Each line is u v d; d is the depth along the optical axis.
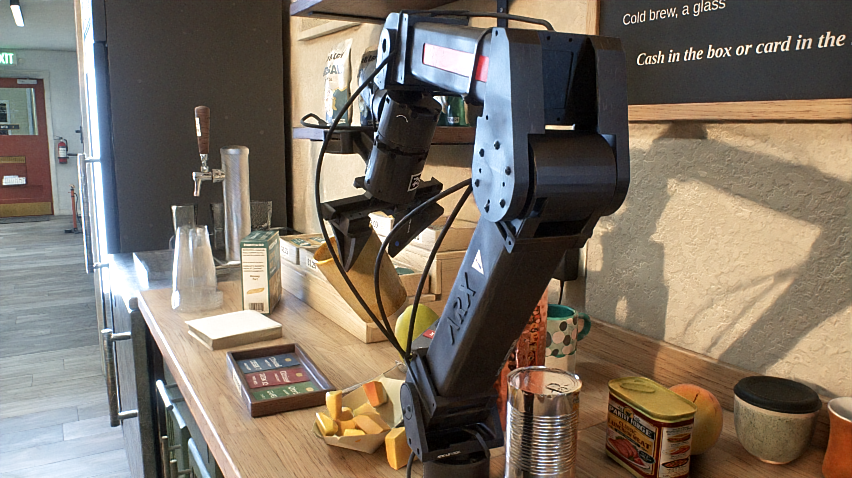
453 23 0.563
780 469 0.678
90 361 3.457
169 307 1.298
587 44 0.402
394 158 0.636
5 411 2.813
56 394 3.013
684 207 0.882
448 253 1.146
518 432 0.631
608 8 0.950
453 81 0.476
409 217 0.492
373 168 0.653
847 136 0.688
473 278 0.464
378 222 1.337
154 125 2.017
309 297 1.316
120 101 1.956
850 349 0.703
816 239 0.727
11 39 7.941
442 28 0.495
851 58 0.663
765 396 0.687
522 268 0.433
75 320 4.206
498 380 0.761
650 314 0.949
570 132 0.399
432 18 0.554
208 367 0.970
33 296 4.802
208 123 1.756
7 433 2.607
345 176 1.893
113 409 1.494
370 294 0.733
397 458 0.681
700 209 0.860
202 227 2.142
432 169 1.460
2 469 2.324
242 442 0.736
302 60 2.132
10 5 5.486
